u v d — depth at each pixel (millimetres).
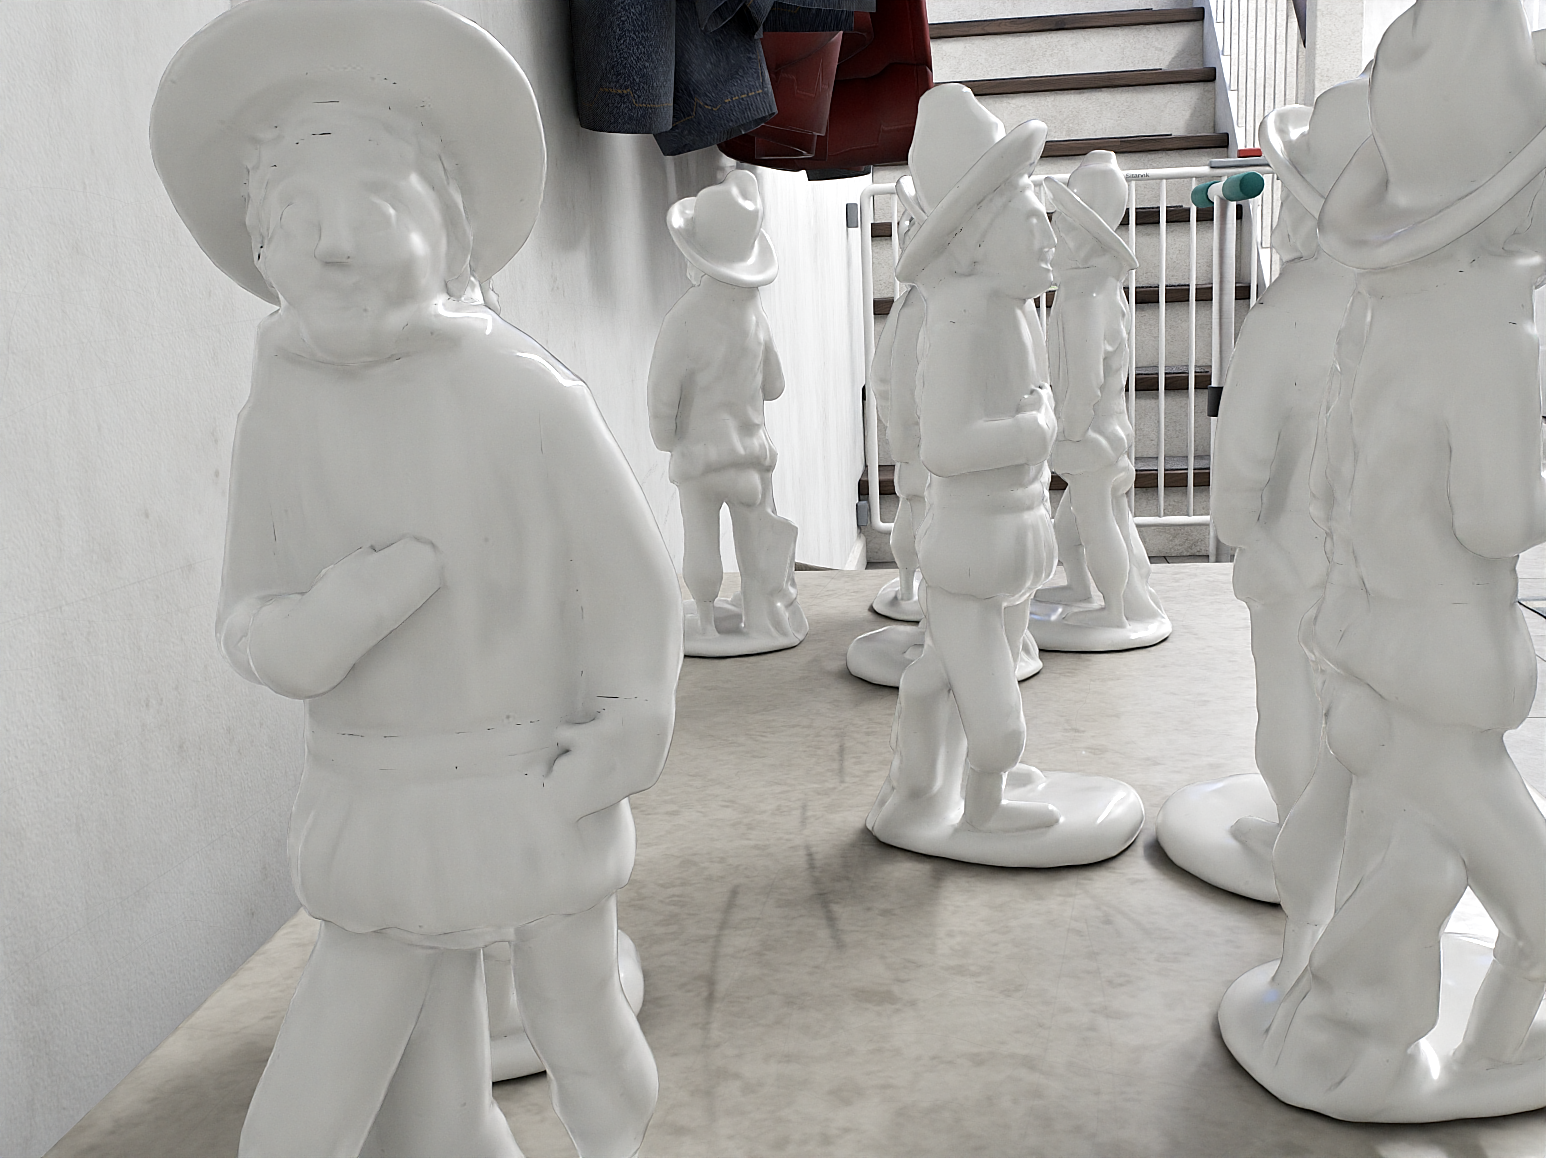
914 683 407
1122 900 384
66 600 402
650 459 1142
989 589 400
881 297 3811
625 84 884
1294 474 370
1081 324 612
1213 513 377
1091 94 4052
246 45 181
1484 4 246
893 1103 295
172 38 462
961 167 381
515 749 205
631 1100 232
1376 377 268
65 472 403
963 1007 332
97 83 421
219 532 485
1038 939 364
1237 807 413
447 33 186
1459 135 252
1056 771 455
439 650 200
